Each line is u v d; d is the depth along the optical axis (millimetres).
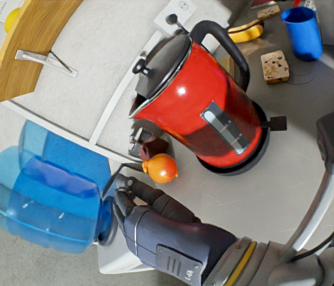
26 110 322
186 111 135
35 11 117
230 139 156
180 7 282
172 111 139
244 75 190
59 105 369
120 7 278
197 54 112
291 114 144
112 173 548
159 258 79
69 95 366
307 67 112
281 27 164
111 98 395
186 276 62
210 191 241
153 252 84
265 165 166
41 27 171
